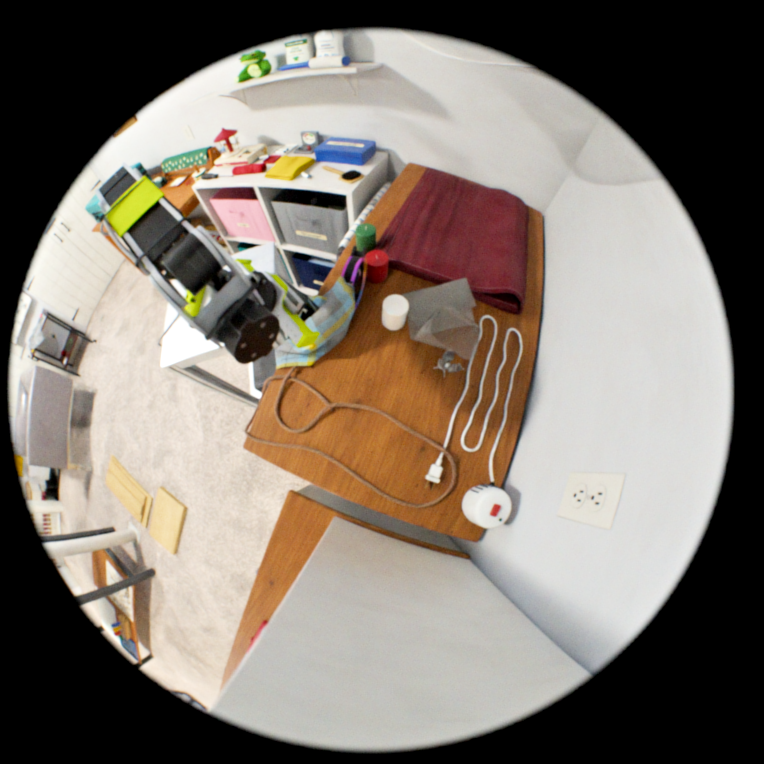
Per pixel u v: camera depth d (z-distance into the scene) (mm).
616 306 289
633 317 243
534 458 434
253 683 63
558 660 105
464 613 218
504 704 63
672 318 160
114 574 828
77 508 1116
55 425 860
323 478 497
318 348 545
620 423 237
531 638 158
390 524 574
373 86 447
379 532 472
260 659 85
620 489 194
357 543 372
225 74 337
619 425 238
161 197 169
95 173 705
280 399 532
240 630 401
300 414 525
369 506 484
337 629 146
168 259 172
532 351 556
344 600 195
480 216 634
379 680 96
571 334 429
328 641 127
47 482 989
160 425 1310
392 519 634
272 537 467
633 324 243
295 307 341
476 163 646
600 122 213
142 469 1241
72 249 965
